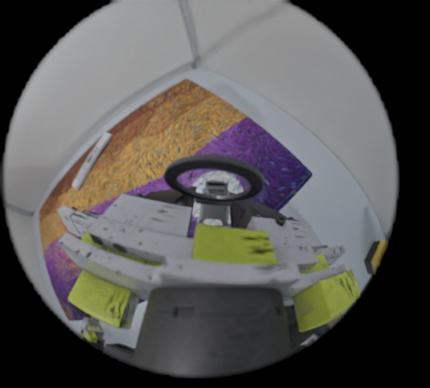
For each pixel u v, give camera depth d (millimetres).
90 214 69
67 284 257
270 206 256
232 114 362
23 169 289
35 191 396
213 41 339
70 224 61
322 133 266
